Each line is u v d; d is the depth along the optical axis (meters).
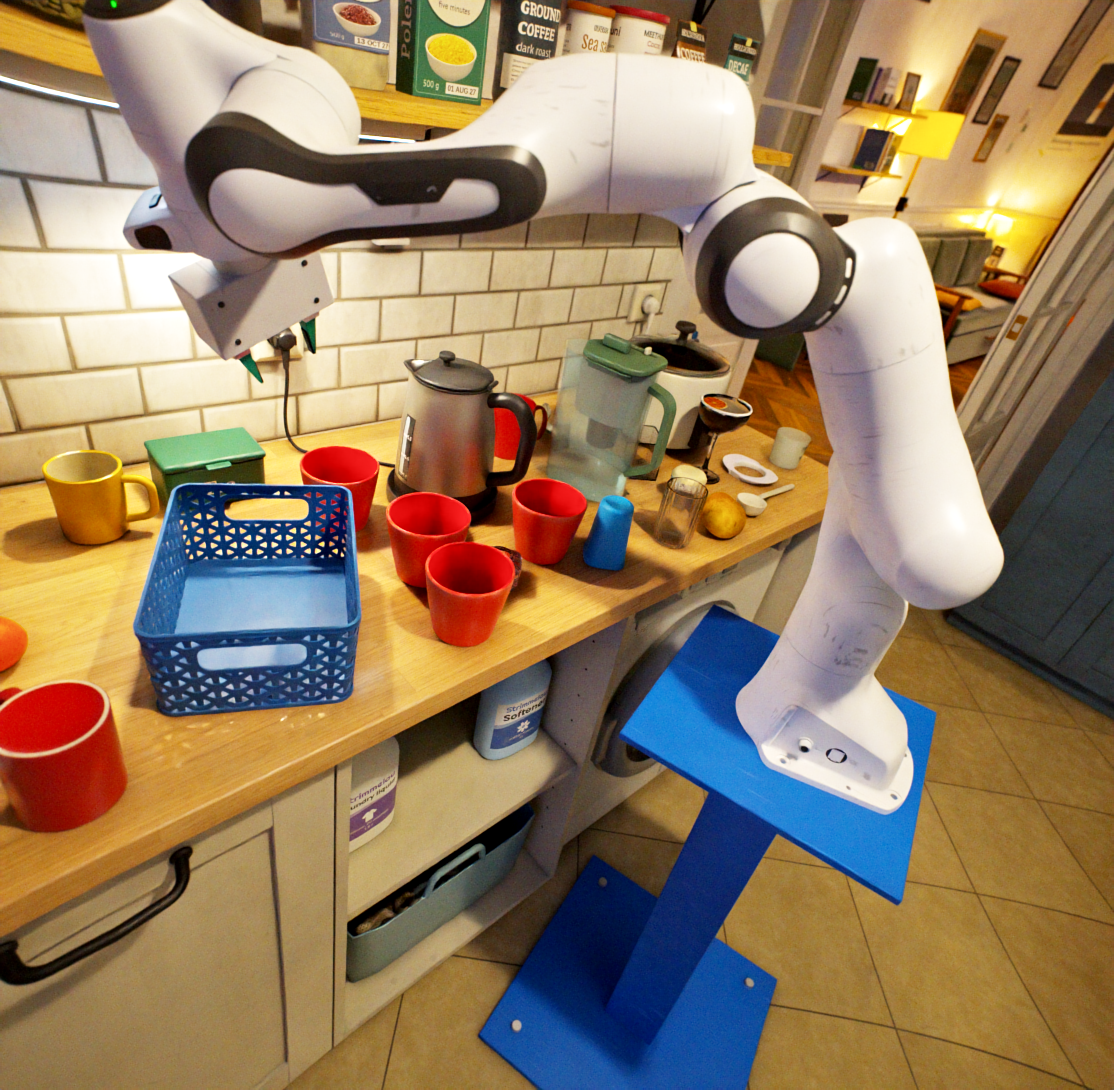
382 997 1.231
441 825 1.130
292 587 0.882
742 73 1.295
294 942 0.909
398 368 1.273
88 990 0.707
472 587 0.900
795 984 1.491
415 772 1.202
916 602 0.668
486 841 1.499
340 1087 1.220
